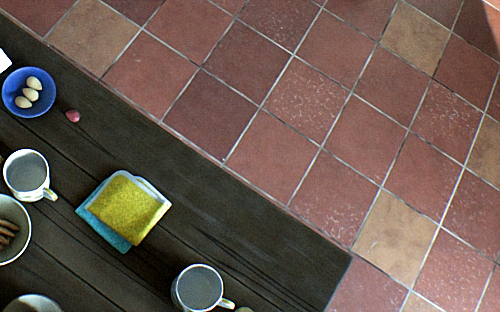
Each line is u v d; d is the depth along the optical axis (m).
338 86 2.098
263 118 2.026
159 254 1.073
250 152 1.961
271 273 1.059
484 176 1.931
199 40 2.171
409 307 1.699
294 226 1.107
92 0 2.236
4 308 0.985
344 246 1.804
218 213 1.117
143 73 2.095
